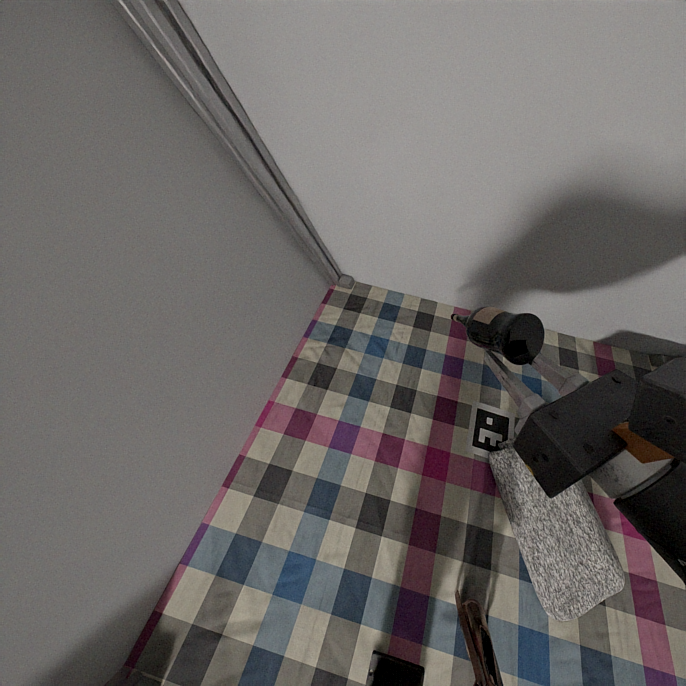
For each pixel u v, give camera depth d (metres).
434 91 0.145
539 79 0.127
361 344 0.424
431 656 0.253
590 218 0.201
